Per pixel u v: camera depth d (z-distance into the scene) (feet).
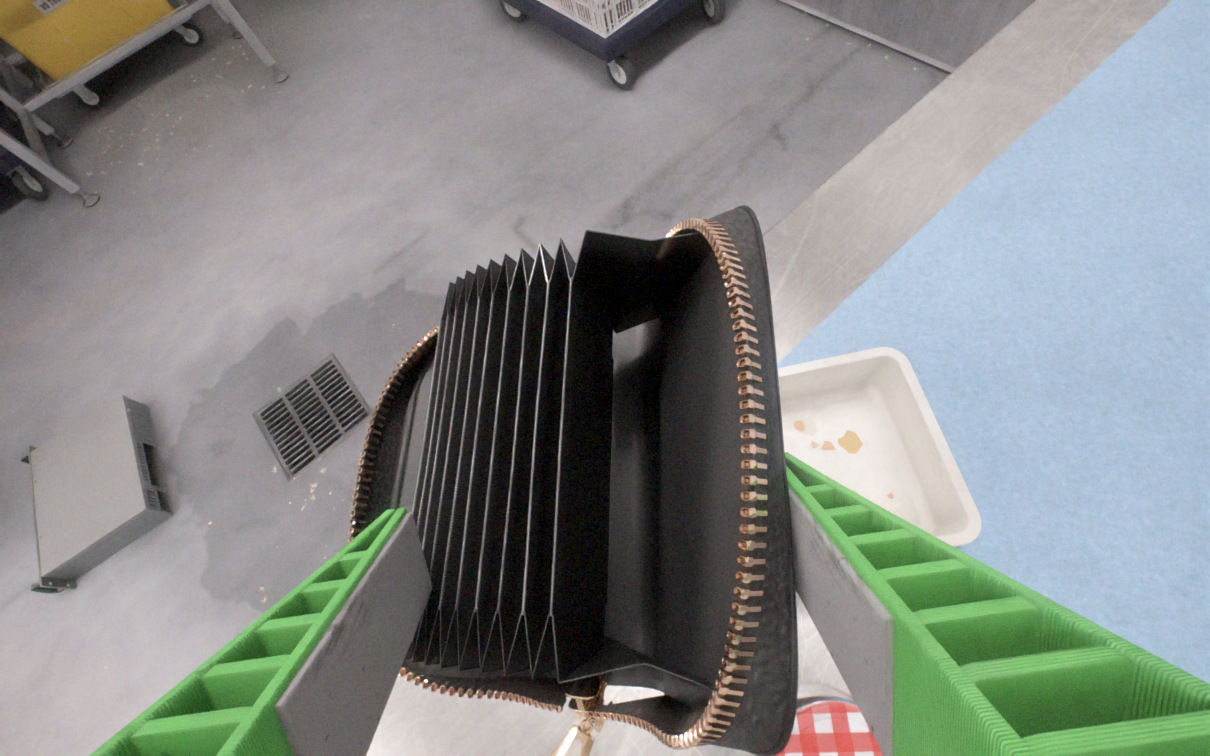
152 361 6.000
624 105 6.455
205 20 9.283
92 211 7.436
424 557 0.364
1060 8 1.882
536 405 0.379
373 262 6.060
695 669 0.379
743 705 0.285
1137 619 1.100
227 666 0.229
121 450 5.161
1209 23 1.726
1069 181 1.566
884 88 5.837
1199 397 1.258
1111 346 1.344
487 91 7.041
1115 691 0.174
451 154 6.625
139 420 5.473
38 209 7.689
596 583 0.441
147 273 6.664
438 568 0.380
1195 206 1.464
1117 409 1.277
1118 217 1.489
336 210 6.551
